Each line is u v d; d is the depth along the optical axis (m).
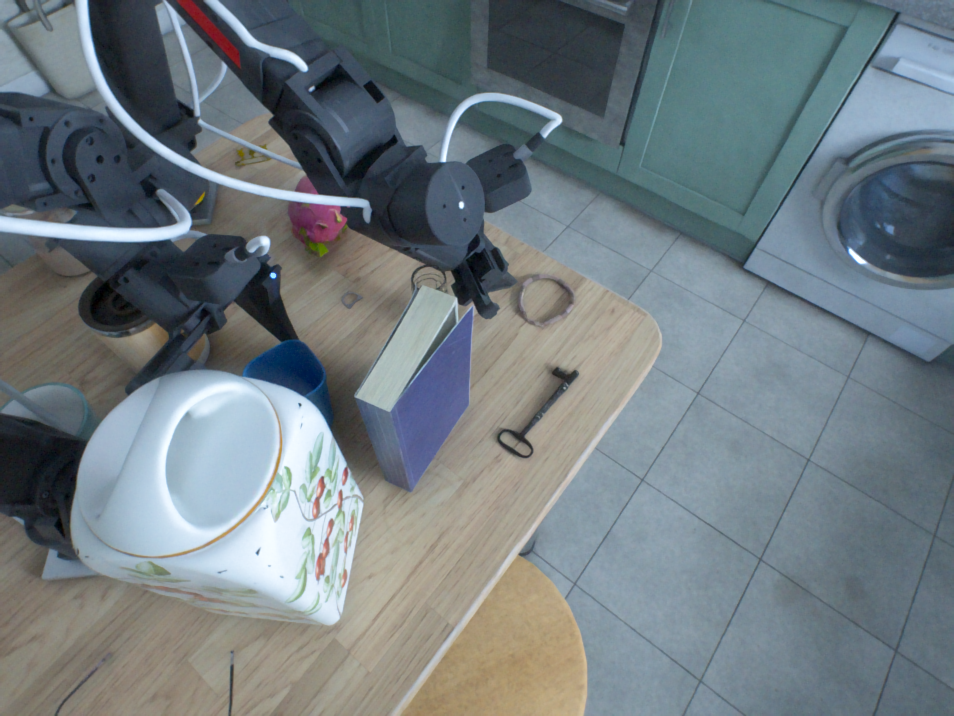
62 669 0.458
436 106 2.332
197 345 0.596
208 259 0.391
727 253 1.904
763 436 1.544
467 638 0.711
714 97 1.522
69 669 0.458
